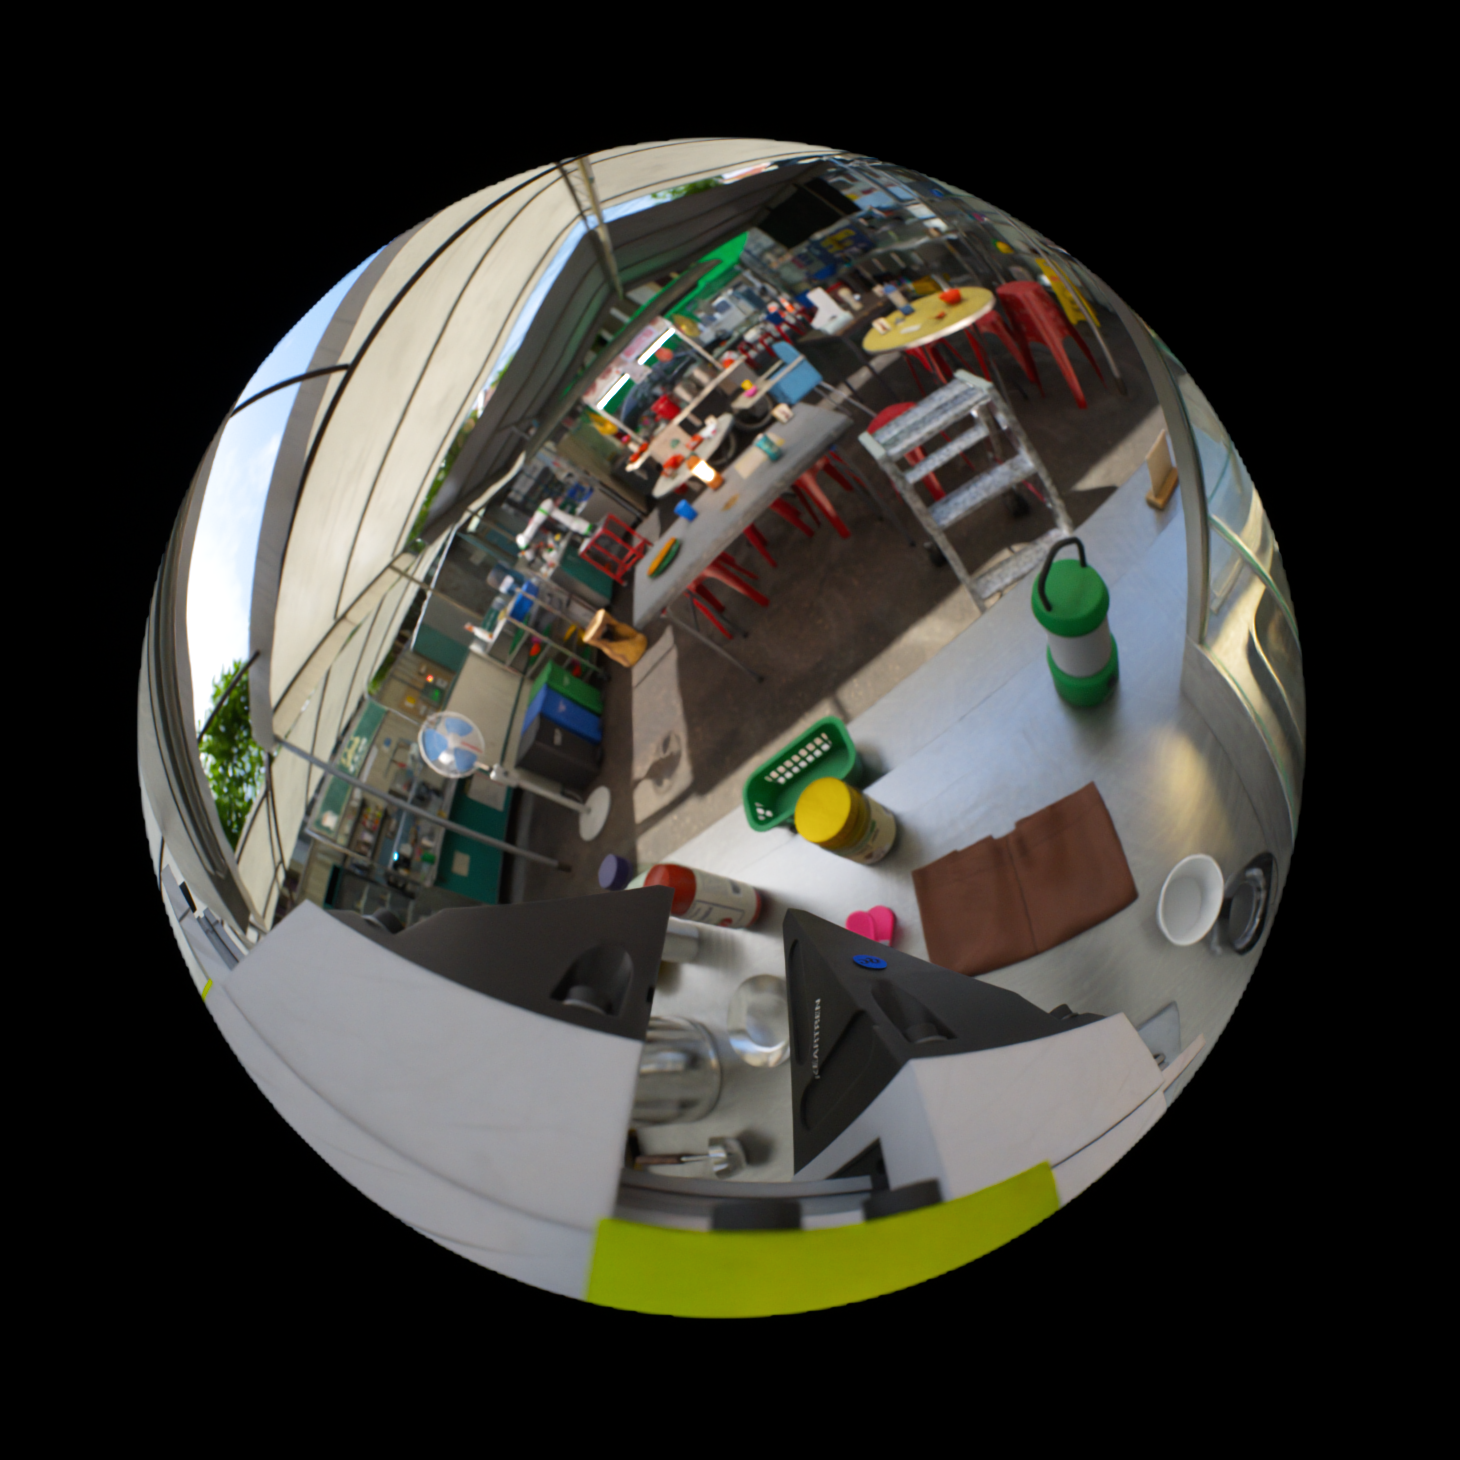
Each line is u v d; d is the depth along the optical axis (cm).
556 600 403.4
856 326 191.2
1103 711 35.2
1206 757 23.3
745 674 239.8
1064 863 32.4
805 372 223.6
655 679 320.6
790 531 271.7
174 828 26.5
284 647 166.4
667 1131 49.7
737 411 400.7
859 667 180.8
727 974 58.4
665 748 268.6
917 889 42.7
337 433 110.0
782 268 508.6
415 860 451.6
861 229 252.3
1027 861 35.8
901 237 222.1
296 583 149.7
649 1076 43.2
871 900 48.3
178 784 22.8
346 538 195.2
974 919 37.4
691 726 257.5
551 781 328.6
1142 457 94.0
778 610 242.7
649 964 5.4
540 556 523.1
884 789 53.8
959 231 131.9
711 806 213.8
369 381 106.1
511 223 90.0
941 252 194.6
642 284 453.0
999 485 93.5
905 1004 5.3
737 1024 51.7
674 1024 54.5
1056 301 140.4
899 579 182.9
